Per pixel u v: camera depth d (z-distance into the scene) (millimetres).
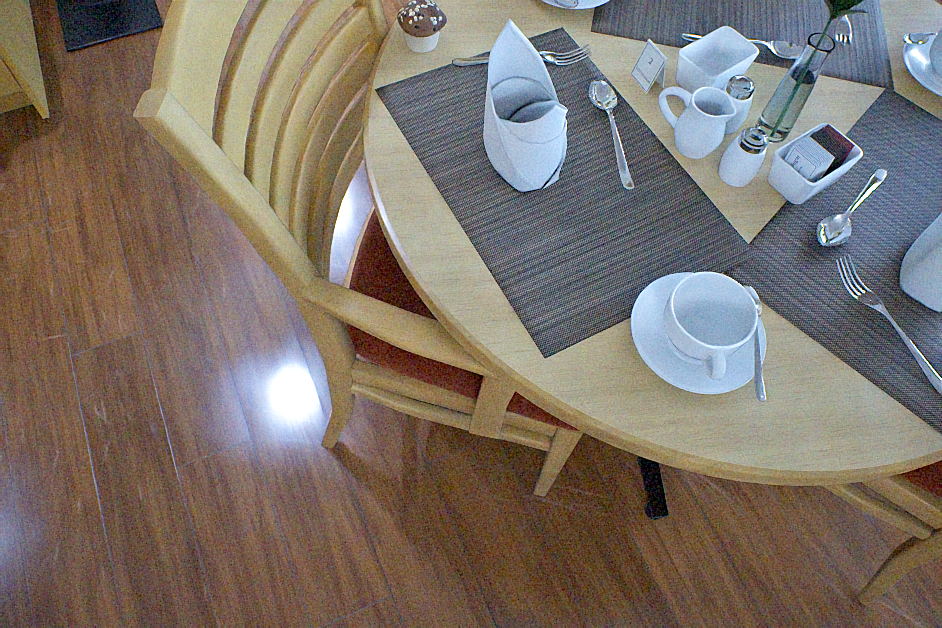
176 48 618
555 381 731
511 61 806
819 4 1060
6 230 1642
